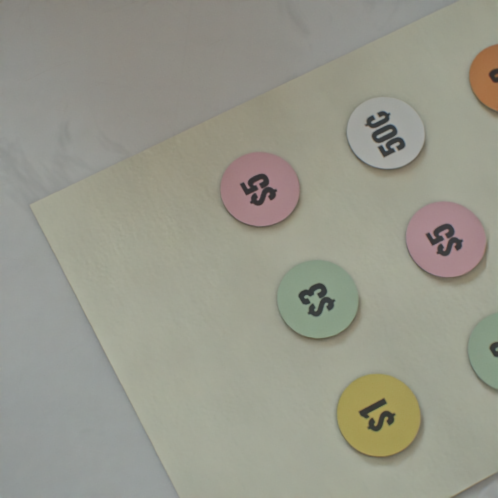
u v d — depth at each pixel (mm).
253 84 434
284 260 414
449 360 406
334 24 442
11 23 438
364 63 437
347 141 428
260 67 436
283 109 430
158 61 436
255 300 410
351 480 393
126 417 398
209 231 416
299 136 428
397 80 435
